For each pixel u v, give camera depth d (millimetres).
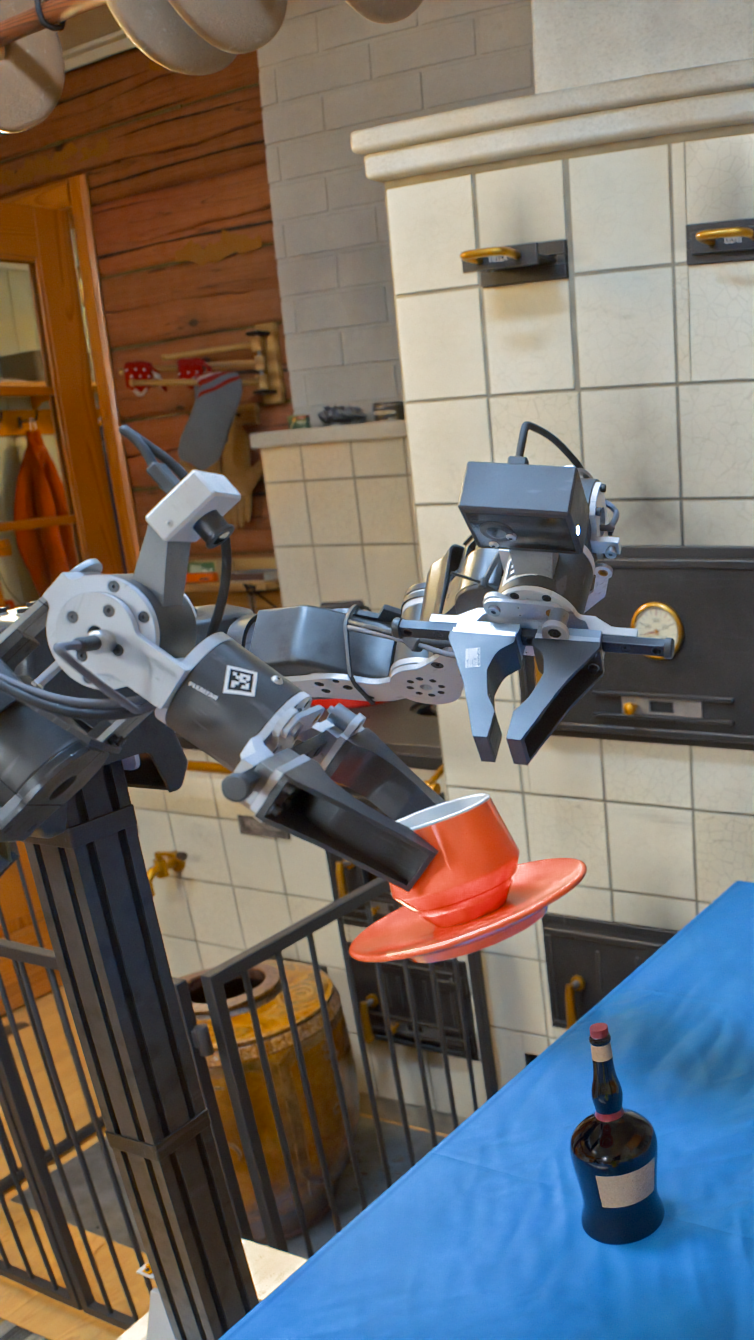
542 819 1760
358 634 885
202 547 2832
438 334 1517
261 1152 1435
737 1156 866
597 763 1683
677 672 1554
